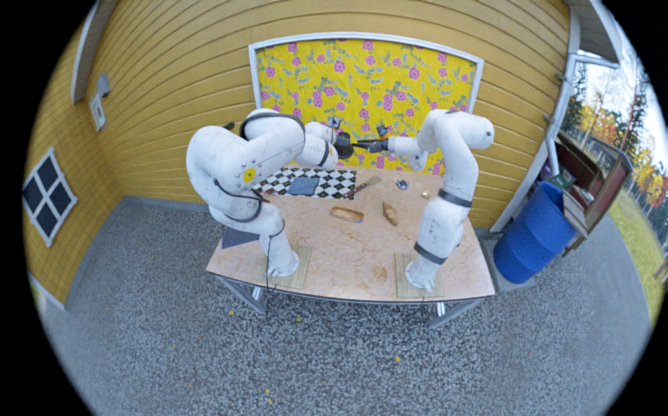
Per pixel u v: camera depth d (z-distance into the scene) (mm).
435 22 594
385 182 1164
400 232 882
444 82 812
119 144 1155
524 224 1109
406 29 661
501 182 1250
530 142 943
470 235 868
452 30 607
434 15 563
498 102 832
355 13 629
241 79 902
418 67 781
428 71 786
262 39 725
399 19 624
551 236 845
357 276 718
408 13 587
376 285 691
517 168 1126
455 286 673
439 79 806
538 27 331
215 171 231
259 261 742
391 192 1095
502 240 1418
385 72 830
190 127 1130
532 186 2363
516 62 598
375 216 953
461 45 654
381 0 551
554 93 604
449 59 709
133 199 2010
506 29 468
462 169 362
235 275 682
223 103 1014
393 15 614
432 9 538
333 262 761
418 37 683
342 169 1255
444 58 712
